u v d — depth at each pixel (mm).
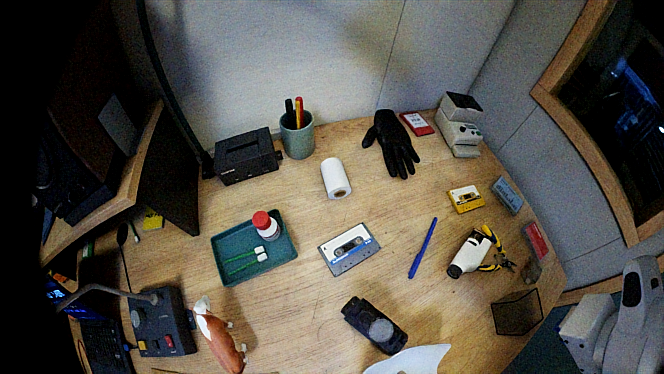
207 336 174
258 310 270
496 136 594
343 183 371
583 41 197
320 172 428
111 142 102
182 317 207
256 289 287
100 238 189
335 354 260
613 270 261
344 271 324
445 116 535
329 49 335
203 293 255
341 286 322
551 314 480
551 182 451
